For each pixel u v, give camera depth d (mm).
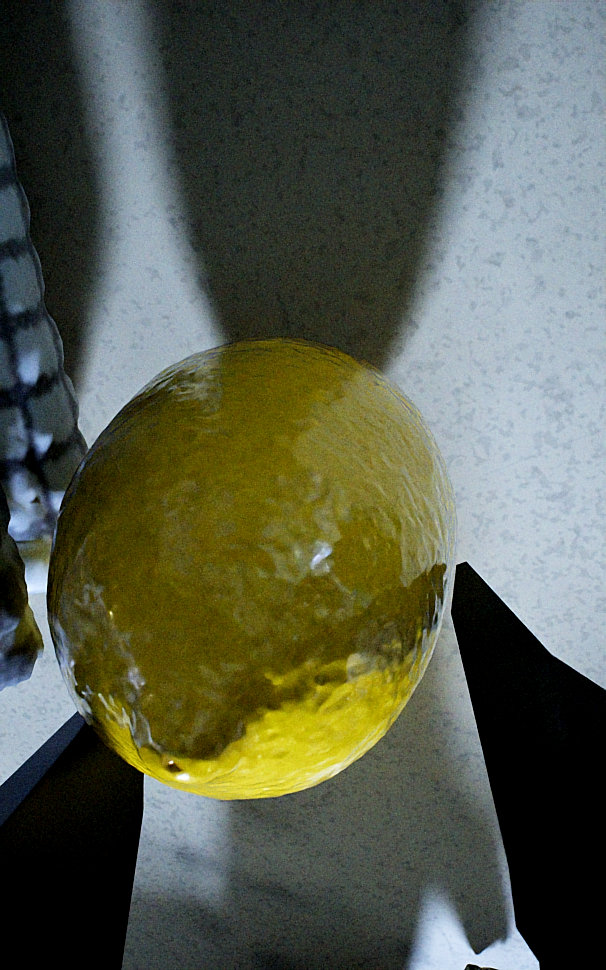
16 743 262
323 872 265
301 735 151
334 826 258
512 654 139
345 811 255
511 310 201
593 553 219
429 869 260
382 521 155
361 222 198
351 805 254
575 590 223
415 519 161
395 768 248
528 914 96
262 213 200
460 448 213
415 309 203
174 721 142
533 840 103
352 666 150
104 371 218
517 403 208
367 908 268
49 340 193
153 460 154
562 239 194
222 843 265
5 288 184
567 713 121
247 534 146
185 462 152
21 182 204
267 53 188
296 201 198
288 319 208
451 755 244
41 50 193
